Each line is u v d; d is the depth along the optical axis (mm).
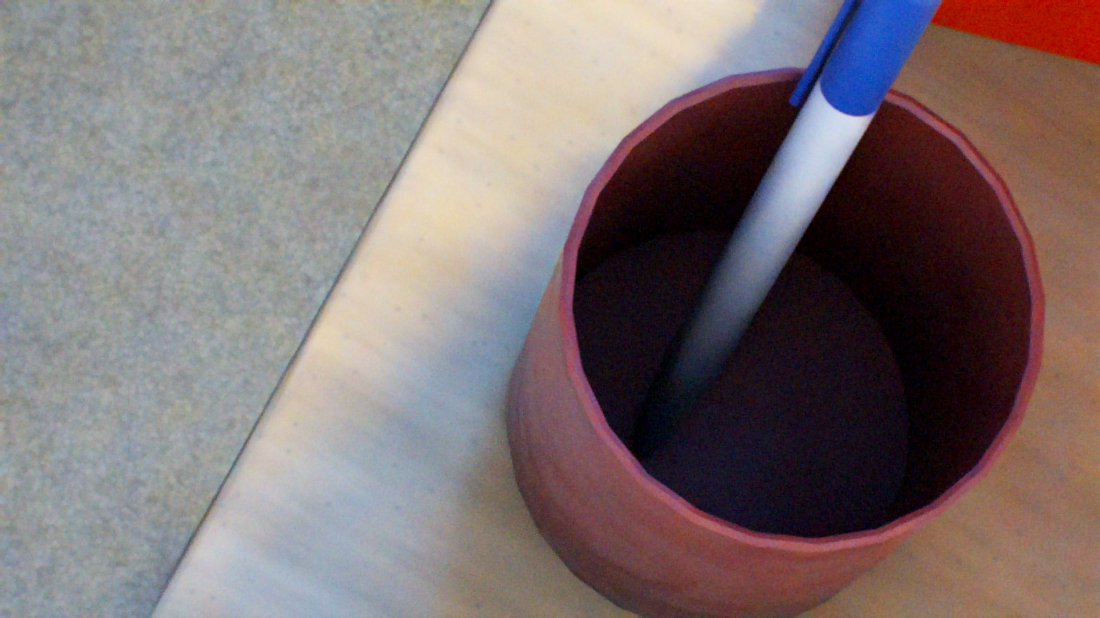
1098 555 574
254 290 1449
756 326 573
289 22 1477
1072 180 588
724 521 472
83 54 1465
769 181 493
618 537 513
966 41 591
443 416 568
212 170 1459
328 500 564
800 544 472
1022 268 486
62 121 1458
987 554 572
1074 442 577
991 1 573
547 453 521
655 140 493
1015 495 574
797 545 472
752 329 573
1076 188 587
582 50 585
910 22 454
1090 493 576
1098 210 587
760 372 571
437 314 572
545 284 575
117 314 1442
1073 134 590
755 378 571
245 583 559
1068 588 572
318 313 573
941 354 542
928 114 487
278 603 559
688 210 559
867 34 459
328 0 1481
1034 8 572
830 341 573
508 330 573
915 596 569
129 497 1425
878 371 573
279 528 562
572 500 521
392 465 566
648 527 493
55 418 1430
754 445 568
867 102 470
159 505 1426
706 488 566
